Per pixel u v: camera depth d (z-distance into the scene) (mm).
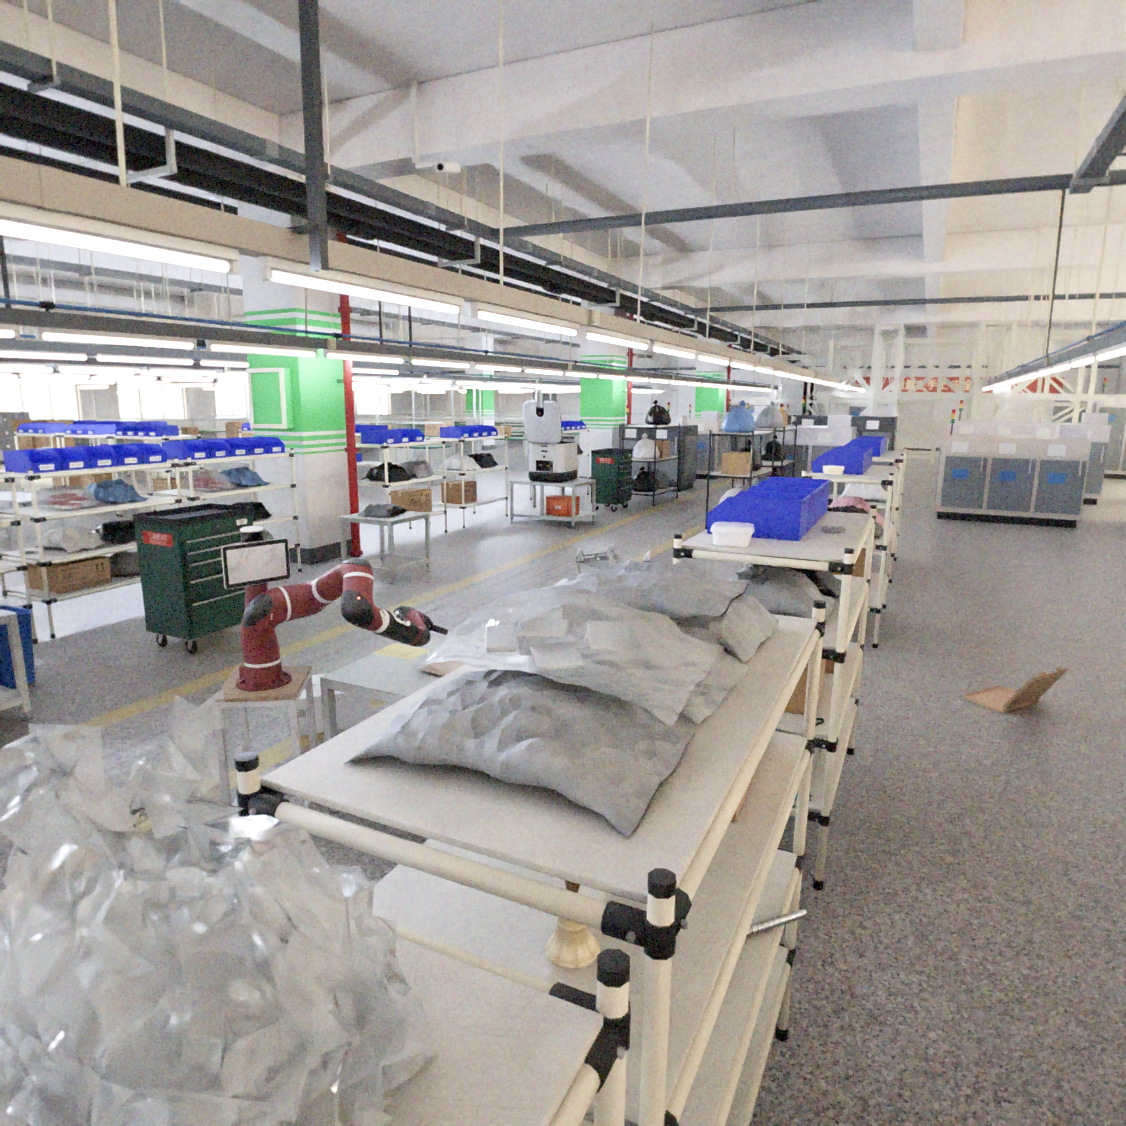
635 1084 885
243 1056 572
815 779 2838
